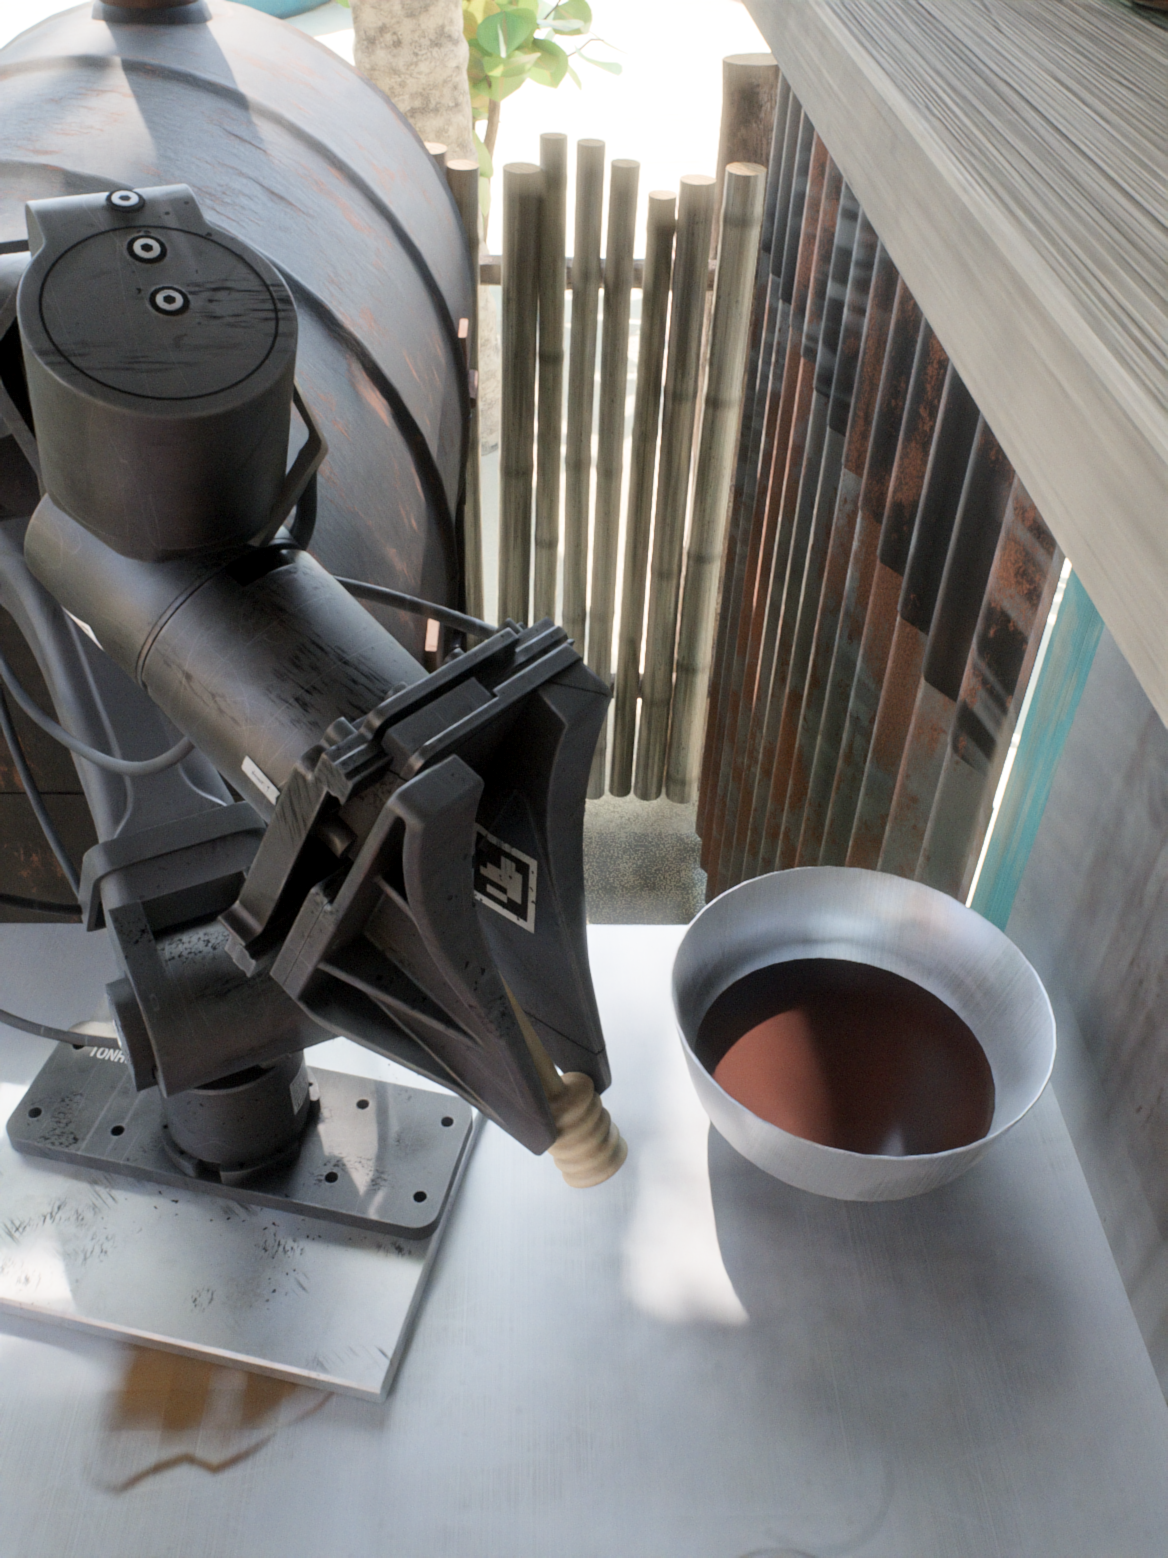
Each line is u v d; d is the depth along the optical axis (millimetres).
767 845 1504
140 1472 518
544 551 1871
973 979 658
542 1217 608
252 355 291
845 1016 664
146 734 547
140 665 349
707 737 1988
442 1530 506
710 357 1702
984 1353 567
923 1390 554
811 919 684
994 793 769
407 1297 564
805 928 686
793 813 1370
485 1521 509
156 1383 544
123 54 1119
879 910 678
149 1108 619
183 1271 569
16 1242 577
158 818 533
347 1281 568
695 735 2062
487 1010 340
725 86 1580
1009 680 785
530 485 1812
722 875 1844
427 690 314
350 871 319
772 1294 584
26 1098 621
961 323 190
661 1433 536
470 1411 540
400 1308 560
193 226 303
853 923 684
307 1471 521
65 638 559
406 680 343
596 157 1542
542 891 359
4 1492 511
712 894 1965
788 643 1417
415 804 296
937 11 287
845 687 1171
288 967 358
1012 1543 510
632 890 2036
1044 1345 570
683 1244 600
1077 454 150
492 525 2871
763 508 1572
